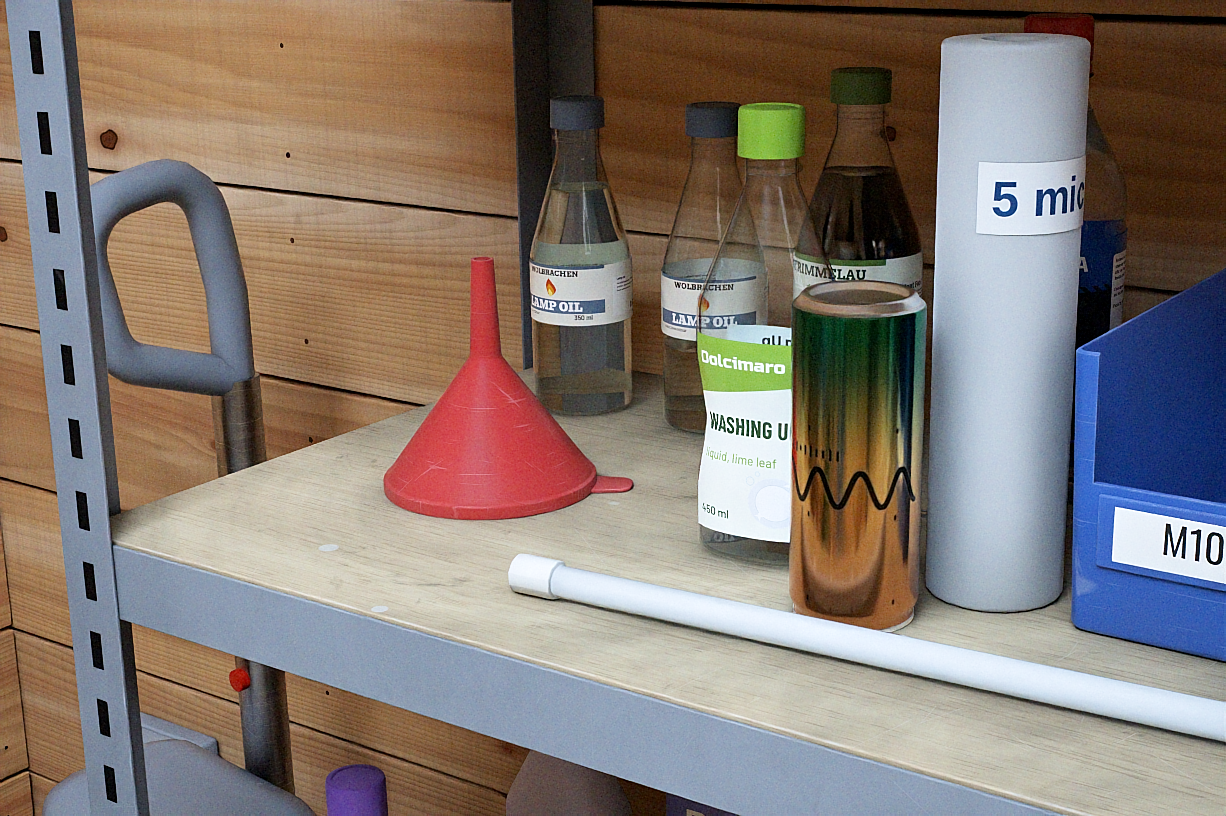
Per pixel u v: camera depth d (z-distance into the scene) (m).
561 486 0.971
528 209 1.227
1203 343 0.899
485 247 1.299
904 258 0.992
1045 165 0.767
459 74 1.276
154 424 1.558
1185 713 0.696
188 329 1.503
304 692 1.524
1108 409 0.804
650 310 1.228
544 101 1.224
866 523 0.785
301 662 0.869
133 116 1.481
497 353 0.983
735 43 1.143
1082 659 0.774
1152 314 0.835
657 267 1.217
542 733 0.789
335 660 0.855
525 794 1.179
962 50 0.767
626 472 1.026
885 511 0.785
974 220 0.780
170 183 1.190
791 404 0.797
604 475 1.021
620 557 0.899
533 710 0.789
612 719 0.764
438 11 1.274
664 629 0.812
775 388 0.855
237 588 0.884
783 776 0.719
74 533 0.945
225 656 1.573
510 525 0.946
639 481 1.010
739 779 0.732
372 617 0.837
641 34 1.181
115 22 1.467
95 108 1.505
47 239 0.902
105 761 0.976
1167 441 0.874
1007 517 0.809
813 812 0.714
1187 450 0.899
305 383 1.451
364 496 0.994
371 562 0.898
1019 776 0.675
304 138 1.376
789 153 0.838
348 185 1.361
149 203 1.187
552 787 1.165
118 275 1.539
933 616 0.821
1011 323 0.785
